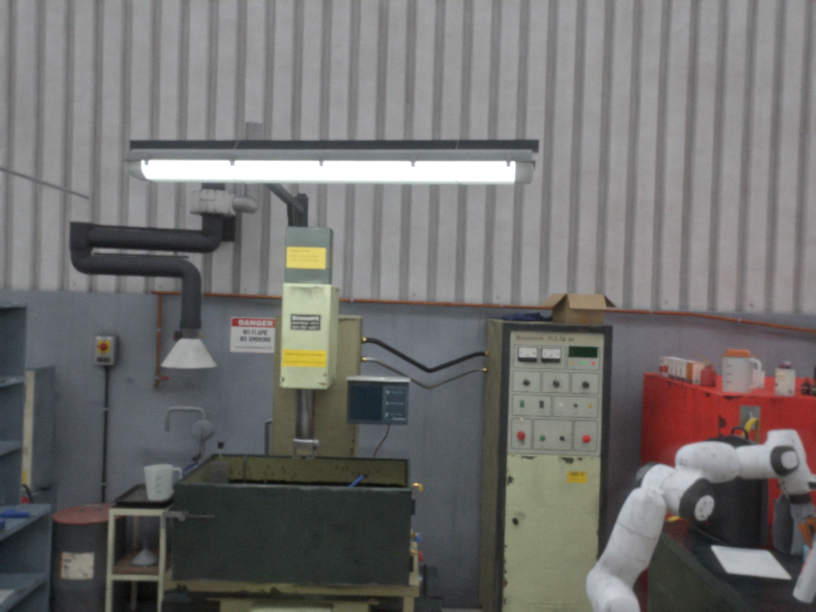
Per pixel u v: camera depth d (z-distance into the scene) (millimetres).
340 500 2877
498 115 4531
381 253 4537
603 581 1963
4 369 3202
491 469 4082
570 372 3805
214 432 4501
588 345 3804
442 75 4538
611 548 1958
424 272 4531
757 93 4534
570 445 3808
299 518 2876
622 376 4514
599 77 4527
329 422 3514
